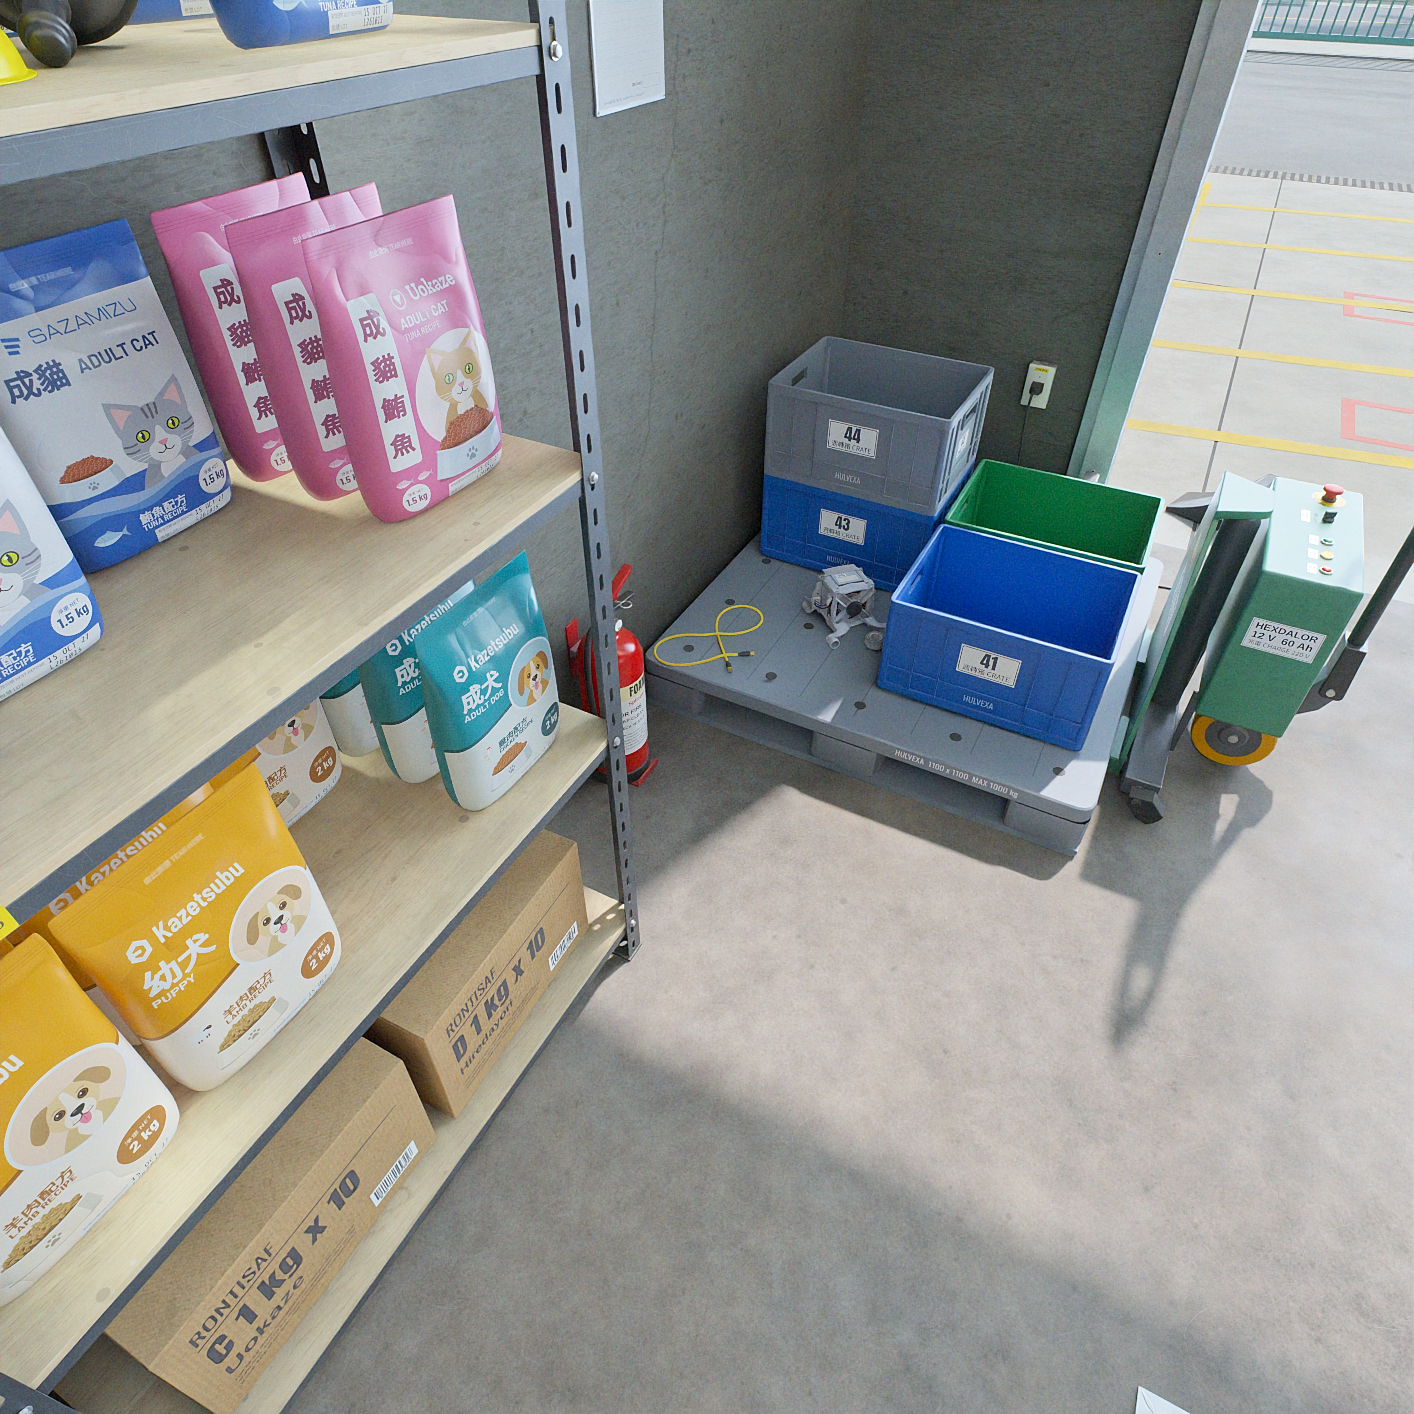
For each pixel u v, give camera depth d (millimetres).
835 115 2362
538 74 837
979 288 2632
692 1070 1625
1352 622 2648
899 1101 1584
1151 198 2292
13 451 728
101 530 897
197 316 936
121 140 548
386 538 980
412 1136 1344
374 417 911
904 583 2059
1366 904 1901
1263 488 1924
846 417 2245
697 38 1719
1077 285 2509
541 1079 1611
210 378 981
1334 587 1722
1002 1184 1482
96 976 822
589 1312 1346
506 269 1456
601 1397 1269
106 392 861
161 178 954
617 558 2074
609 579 1241
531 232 1481
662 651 2289
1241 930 1851
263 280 883
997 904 1897
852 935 1838
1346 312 4671
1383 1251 1411
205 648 835
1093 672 1883
